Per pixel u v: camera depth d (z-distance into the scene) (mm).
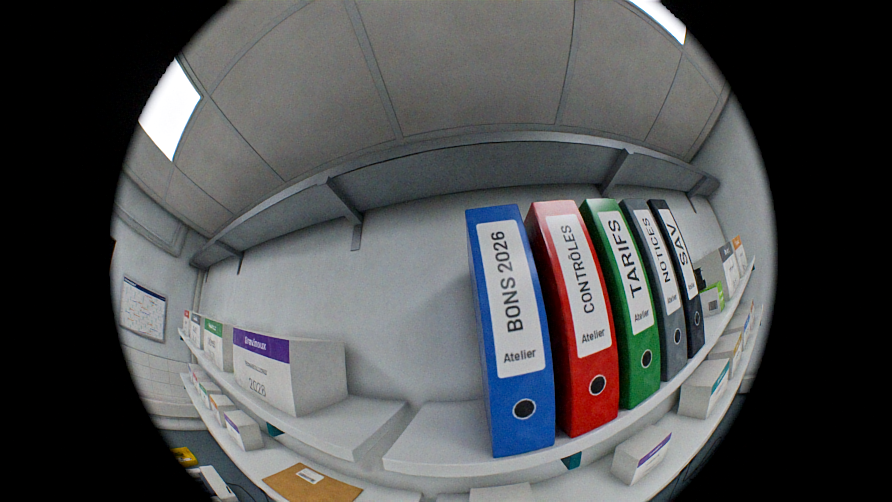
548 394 142
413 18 209
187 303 499
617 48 157
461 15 206
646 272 176
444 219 500
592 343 152
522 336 171
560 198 477
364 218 545
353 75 339
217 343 241
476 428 201
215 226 708
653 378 108
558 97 421
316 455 274
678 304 131
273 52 157
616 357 138
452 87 426
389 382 364
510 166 409
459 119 539
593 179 432
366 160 381
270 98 291
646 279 160
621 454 122
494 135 355
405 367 374
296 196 405
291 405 183
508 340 172
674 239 165
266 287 517
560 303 179
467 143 352
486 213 229
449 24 233
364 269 479
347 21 174
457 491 222
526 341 168
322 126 470
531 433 127
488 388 159
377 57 305
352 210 481
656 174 349
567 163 388
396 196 482
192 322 296
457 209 506
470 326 391
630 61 173
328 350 321
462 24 233
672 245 163
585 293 174
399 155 367
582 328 161
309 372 249
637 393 109
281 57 188
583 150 340
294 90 310
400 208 536
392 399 347
